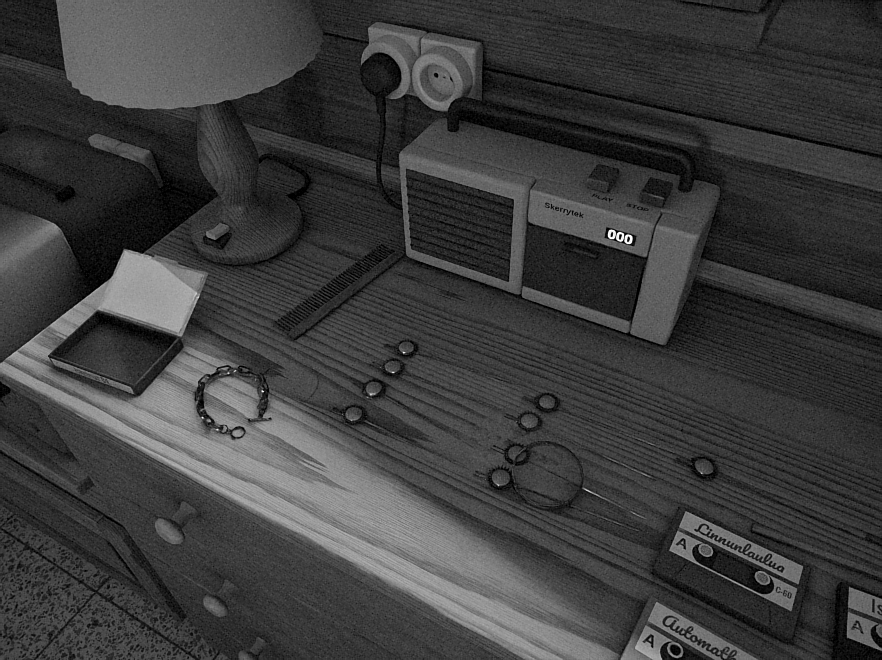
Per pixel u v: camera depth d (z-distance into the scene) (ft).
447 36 2.376
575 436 2.073
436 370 2.271
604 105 2.302
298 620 2.637
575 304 2.375
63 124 3.982
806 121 2.010
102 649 4.372
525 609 1.718
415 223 2.492
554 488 1.953
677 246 2.022
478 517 1.897
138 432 2.130
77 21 1.946
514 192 2.189
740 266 2.446
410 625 2.014
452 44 2.334
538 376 2.240
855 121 1.946
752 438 2.051
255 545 2.271
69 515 3.798
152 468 2.285
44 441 3.130
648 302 2.208
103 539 3.819
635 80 2.180
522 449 1.999
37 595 4.629
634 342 2.332
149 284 2.426
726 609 1.681
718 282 2.499
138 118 3.590
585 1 1.718
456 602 1.735
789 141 2.090
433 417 2.138
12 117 4.215
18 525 4.996
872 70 1.846
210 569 2.813
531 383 2.221
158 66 1.930
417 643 2.092
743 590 1.701
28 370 2.322
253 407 2.185
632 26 1.701
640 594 1.736
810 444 2.030
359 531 1.878
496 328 2.396
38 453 3.187
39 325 2.745
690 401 2.152
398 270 2.624
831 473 1.961
